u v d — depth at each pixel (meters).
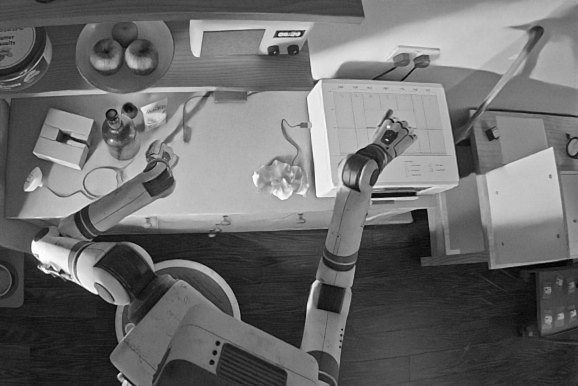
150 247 2.083
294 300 2.035
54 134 1.290
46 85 0.986
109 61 0.919
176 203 1.311
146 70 0.942
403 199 1.282
